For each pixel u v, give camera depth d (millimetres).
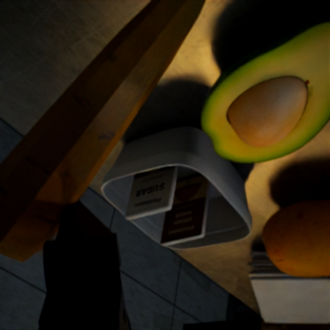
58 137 167
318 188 423
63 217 173
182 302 1463
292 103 289
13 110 396
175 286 1457
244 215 392
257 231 493
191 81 346
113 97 164
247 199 451
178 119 379
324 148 381
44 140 168
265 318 586
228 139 328
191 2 160
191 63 333
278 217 416
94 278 128
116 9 305
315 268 405
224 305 1641
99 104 164
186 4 159
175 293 1448
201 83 346
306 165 401
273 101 289
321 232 395
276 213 422
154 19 159
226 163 398
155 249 1427
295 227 401
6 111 398
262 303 551
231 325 114
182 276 1497
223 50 320
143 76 164
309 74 285
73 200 181
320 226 396
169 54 164
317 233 396
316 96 296
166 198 360
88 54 338
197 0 160
